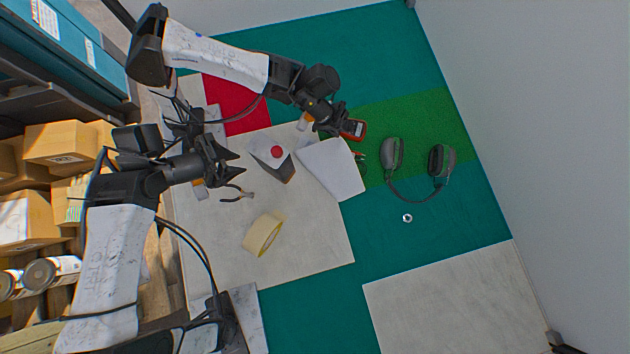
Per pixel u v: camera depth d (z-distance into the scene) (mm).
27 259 1295
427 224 776
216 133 805
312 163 758
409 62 908
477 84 755
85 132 1202
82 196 1176
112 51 1490
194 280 717
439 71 904
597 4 441
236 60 442
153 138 401
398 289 730
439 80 895
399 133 843
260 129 829
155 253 1323
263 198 778
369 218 774
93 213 324
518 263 759
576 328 644
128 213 327
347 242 756
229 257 735
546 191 627
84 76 1271
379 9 957
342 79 883
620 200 482
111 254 307
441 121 858
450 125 856
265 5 847
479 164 827
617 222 497
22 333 1097
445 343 702
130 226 330
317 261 740
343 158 725
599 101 474
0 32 961
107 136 1293
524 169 672
